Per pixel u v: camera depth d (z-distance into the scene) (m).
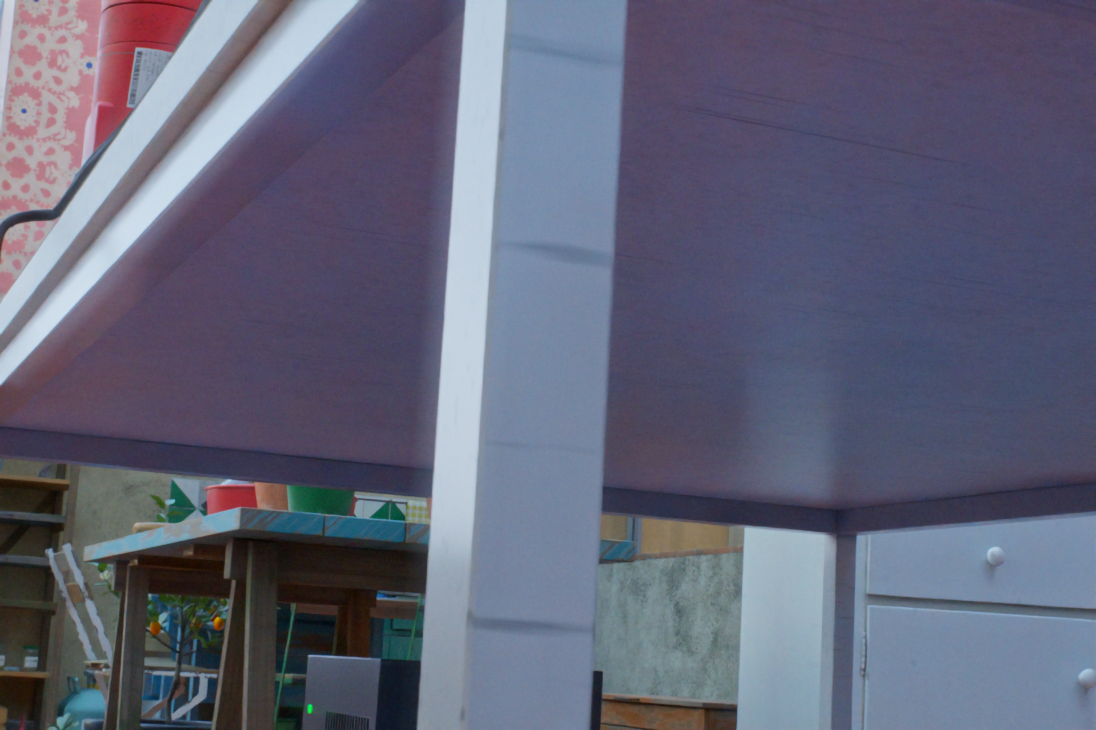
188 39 0.856
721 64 0.759
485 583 0.451
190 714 5.998
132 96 1.330
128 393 1.845
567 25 0.480
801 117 0.824
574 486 0.464
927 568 3.114
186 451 2.278
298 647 6.394
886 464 2.072
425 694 0.471
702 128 0.849
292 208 1.044
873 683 3.065
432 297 1.275
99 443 2.237
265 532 2.918
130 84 1.332
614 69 0.484
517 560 0.455
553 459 0.462
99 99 1.345
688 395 1.650
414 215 1.044
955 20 0.694
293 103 0.730
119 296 1.152
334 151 0.922
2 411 1.766
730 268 1.133
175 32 1.343
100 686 5.818
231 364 1.622
